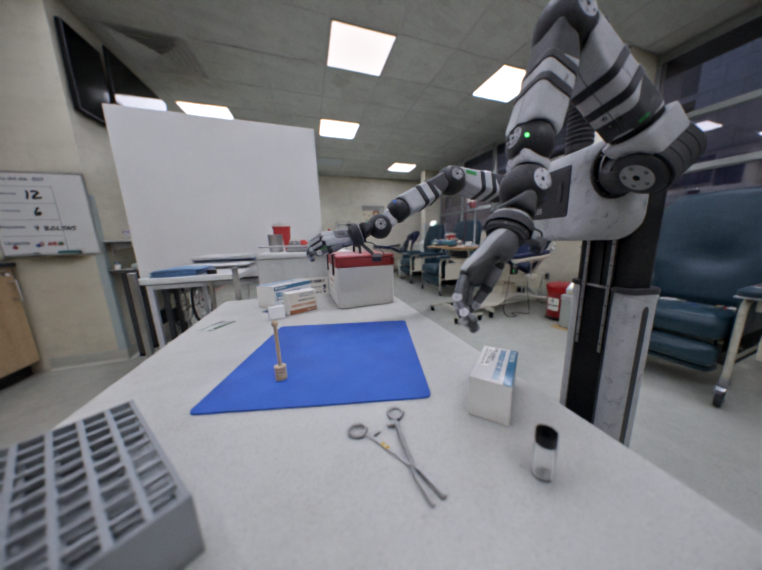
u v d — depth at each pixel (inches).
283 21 79.90
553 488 9.50
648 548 7.56
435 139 180.35
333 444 11.83
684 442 45.75
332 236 25.55
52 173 70.51
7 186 68.06
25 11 63.97
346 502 9.18
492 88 118.58
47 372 76.87
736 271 64.96
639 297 25.58
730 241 66.86
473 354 20.59
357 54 94.66
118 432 9.83
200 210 66.47
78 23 75.47
